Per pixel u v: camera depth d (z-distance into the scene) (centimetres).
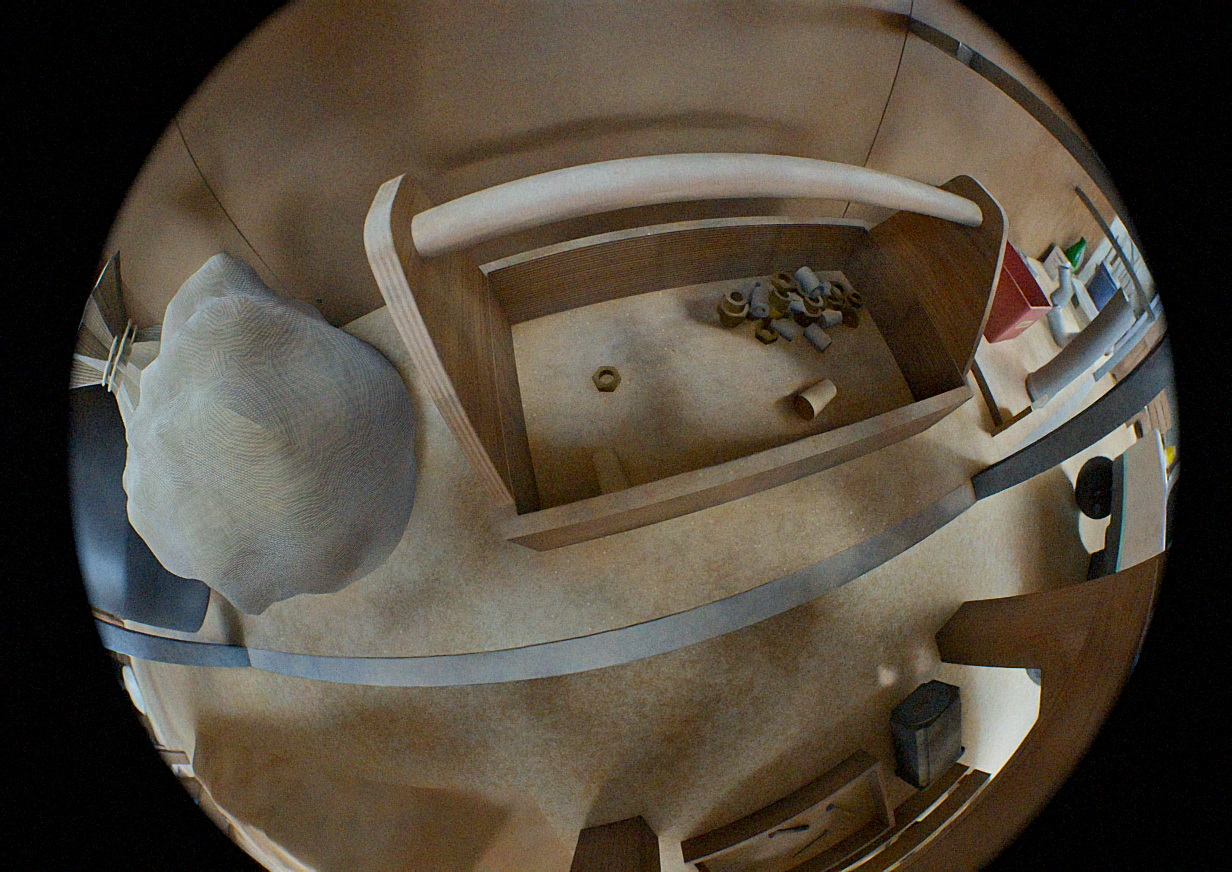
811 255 34.5
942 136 23.6
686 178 13.3
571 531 23.7
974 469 30.2
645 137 28.7
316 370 18.0
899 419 22.9
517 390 31.9
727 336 34.3
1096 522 33.3
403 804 26.8
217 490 11.0
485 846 22.8
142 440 6.4
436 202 29.3
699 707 34.8
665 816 29.3
